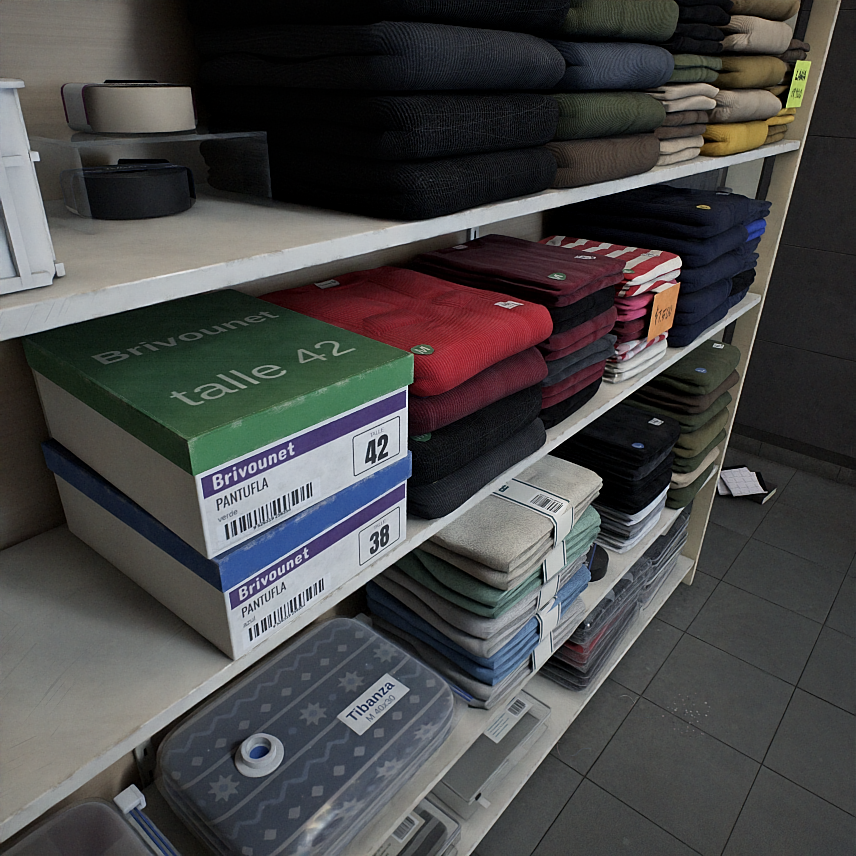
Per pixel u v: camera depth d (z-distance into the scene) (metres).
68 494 0.752
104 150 0.724
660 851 1.413
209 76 0.718
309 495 0.637
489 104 0.651
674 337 1.356
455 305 0.869
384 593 1.254
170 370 0.628
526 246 1.135
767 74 1.217
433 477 0.783
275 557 0.620
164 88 0.581
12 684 0.597
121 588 0.709
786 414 2.762
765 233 1.666
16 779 0.518
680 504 1.735
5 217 0.391
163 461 0.565
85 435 0.675
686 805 1.503
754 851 1.417
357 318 0.819
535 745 1.515
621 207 1.326
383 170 0.612
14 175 0.393
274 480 0.597
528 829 1.448
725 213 1.276
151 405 0.563
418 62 0.572
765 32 1.133
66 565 0.740
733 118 1.187
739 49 1.112
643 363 1.253
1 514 0.760
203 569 0.589
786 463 2.828
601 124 0.829
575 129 0.803
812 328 2.592
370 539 0.736
